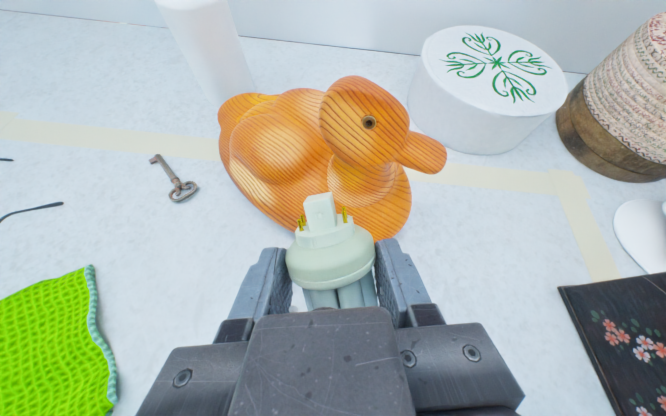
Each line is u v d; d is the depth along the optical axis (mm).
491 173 310
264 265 108
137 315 212
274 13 389
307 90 238
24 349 186
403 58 421
